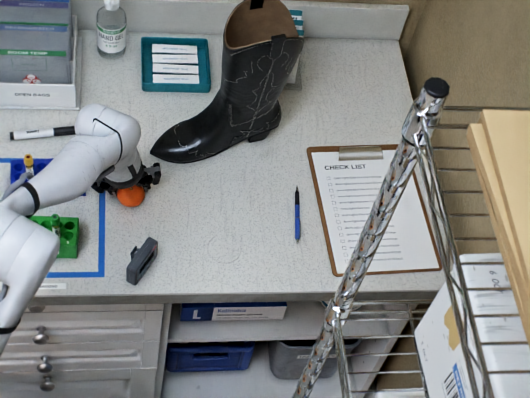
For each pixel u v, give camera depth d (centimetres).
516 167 80.3
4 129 186.5
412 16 213.9
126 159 155.0
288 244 179.6
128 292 168.7
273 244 179.1
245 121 184.7
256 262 176.2
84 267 170.5
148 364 208.4
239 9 169.4
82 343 196.5
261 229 180.8
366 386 236.4
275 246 178.9
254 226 181.0
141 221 178.1
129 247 174.3
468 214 80.6
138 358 206.4
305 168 191.2
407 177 95.2
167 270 172.5
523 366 95.8
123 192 177.2
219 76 203.0
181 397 235.3
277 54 166.8
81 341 195.7
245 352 232.1
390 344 216.0
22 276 120.2
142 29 206.9
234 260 175.8
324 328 125.0
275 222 182.2
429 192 84.9
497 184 79.9
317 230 182.4
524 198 78.4
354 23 211.3
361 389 237.9
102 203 179.2
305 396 142.9
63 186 133.1
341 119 200.5
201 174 186.6
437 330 110.0
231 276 173.6
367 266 110.5
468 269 102.0
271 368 241.0
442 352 108.6
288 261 177.3
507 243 76.9
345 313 119.5
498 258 103.4
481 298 100.0
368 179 191.2
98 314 186.2
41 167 178.0
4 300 122.6
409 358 220.6
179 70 199.8
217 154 190.2
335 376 244.6
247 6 170.0
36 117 189.4
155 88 196.6
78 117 146.2
